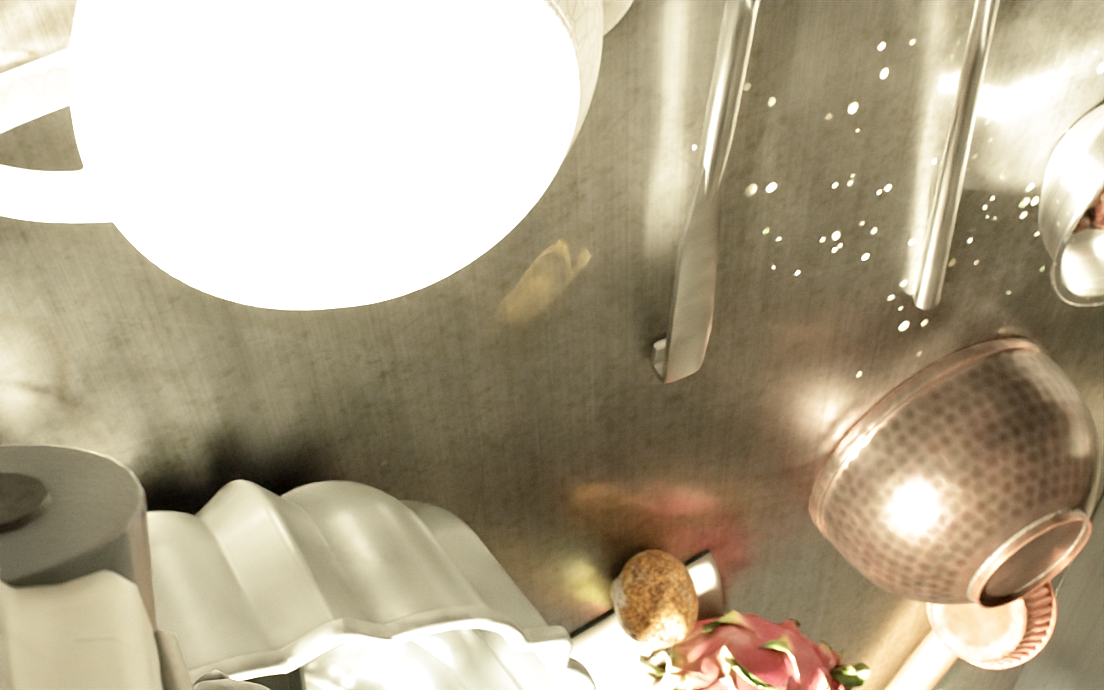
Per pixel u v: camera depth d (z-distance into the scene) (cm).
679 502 67.8
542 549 64.9
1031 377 69.6
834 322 62.8
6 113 34.9
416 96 31.7
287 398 49.6
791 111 51.3
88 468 8.6
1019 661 86.1
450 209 34.7
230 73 29.3
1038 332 72.7
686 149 50.1
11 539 7.8
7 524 7.9
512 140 34.1
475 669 60.6
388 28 30.1
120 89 30.0
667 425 62.4
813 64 50.0
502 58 32.1
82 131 31.4
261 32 29.1
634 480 64.4
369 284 35.4
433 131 32.6
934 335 67.8
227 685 20.3
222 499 48.3
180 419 47.8
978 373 69.2
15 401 43.8
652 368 58.7
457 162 33.7
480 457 57.5
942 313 66.7
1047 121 59.4
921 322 66.4
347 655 62.4
